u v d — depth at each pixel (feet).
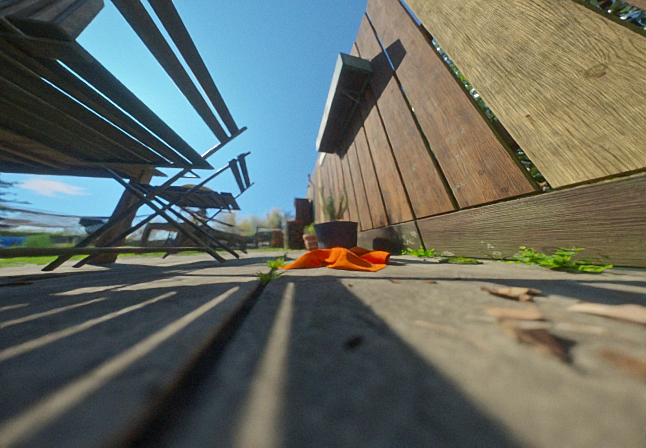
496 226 0.898
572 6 0.665
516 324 0.211
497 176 0.904
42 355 0.193
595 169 0.612
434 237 1.284
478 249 0.983
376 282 0.493
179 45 1.099
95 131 1.068
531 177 0.788
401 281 0.494
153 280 0.680
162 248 0.894
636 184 0.535
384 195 1.982
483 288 0.358
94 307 0.361
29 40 0.574
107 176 2.511
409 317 0.255
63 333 0.246
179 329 0.243
